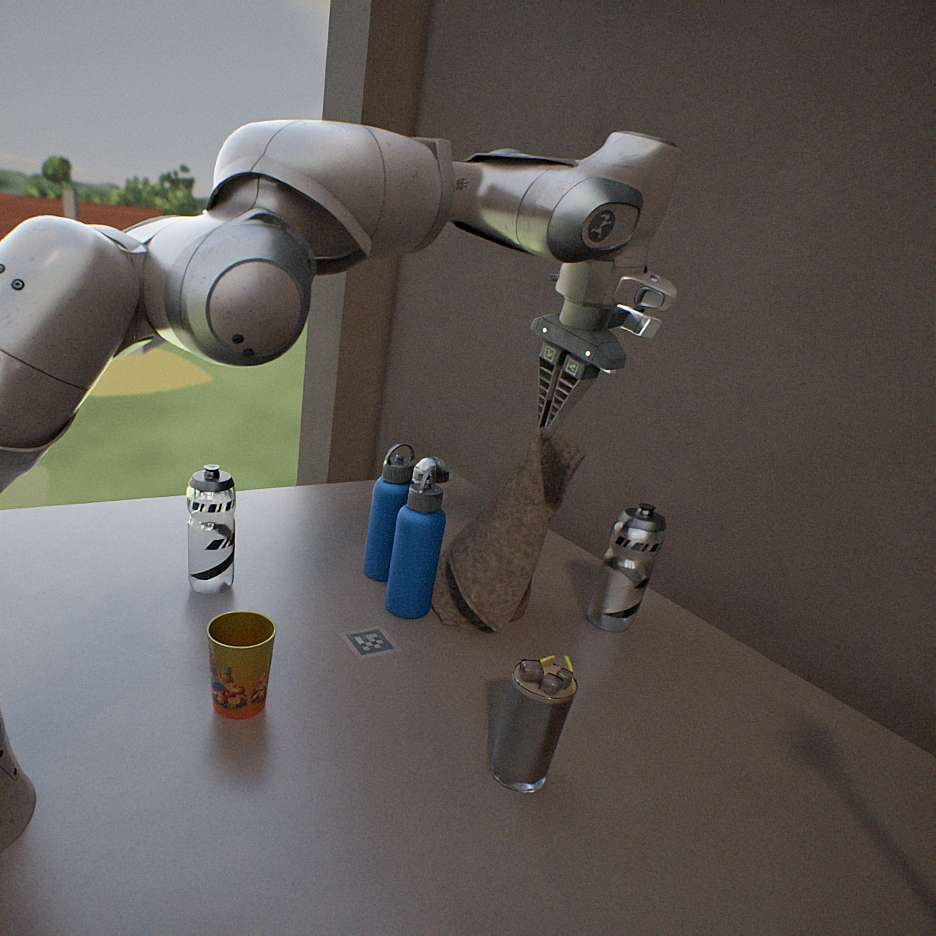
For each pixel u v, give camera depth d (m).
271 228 0.450
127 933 0.540
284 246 0.447
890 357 0.916
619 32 1.262
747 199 1.073
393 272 2.107
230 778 0.702
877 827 0.712
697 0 1.115
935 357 0.870
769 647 1.117
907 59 0.864
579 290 0.735
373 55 1.798
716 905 0.608
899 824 0.718
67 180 10.531
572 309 0.767
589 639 1.019
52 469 11.629
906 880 0.651
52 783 0.676
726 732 0.839
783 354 1.047
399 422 2.203
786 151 1.011
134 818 0.645
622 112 1.274
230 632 0.805
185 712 0.792
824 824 0.710
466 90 1.700
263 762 0.727
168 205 11.567
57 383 0.451
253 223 0.445
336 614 1.027
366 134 0.498
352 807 0.679
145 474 12.697
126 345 0.494
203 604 1.022
